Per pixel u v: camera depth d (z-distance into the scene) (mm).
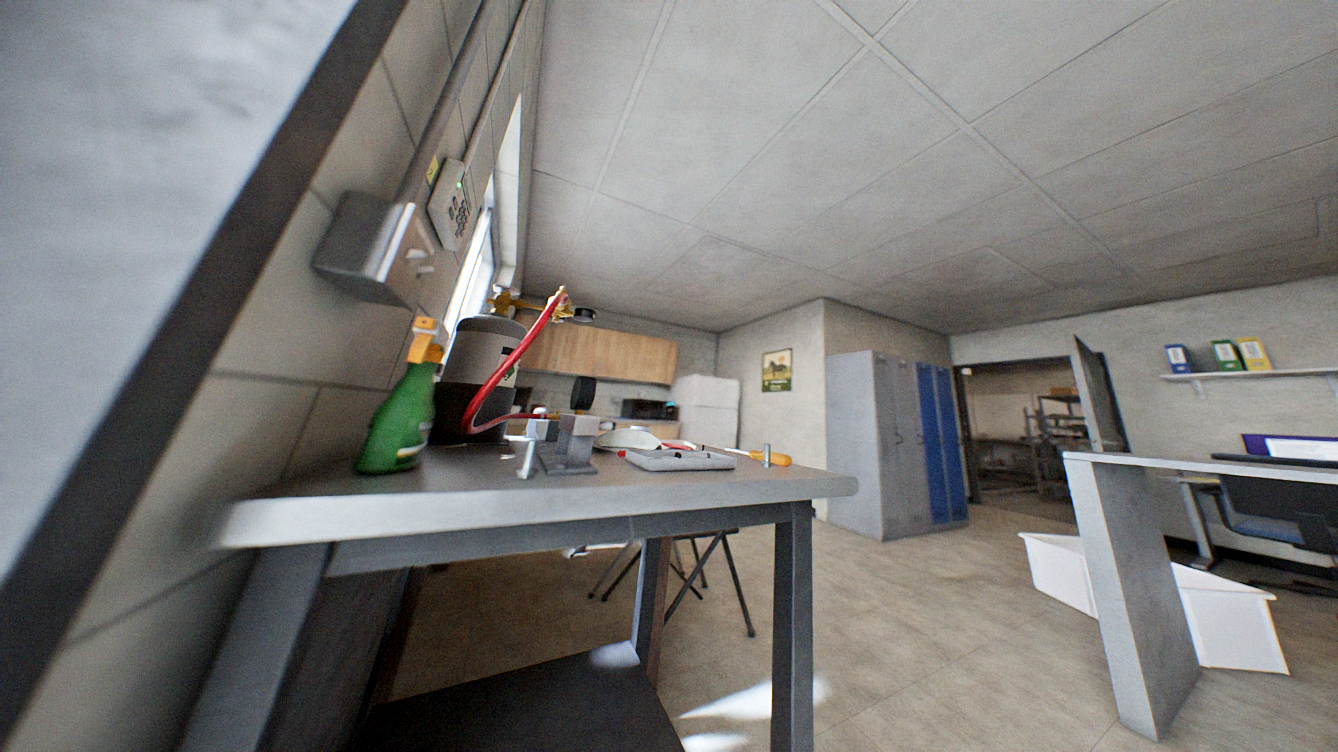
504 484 321
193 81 198
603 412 3706
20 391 150
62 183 168
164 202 183
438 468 377
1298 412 2196
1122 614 926
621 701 649
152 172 183
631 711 629
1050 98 1177
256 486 289
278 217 230
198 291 189
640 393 3525
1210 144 1317
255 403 263
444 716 596
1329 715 964
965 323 3648
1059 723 880
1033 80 1121
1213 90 1118
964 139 1363
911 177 1586
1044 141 1349
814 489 469
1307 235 1828
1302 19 921
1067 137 1325
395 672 679
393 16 296
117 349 165
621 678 705
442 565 1475
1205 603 1196
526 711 615
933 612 1382
